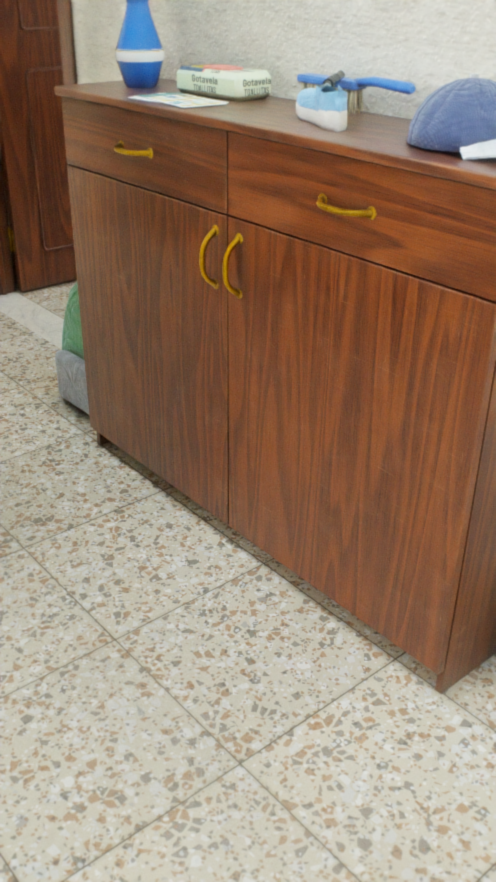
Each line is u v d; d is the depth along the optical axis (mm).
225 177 1589
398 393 1416
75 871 1278
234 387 1779
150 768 1448
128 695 1594
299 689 1611
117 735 1510
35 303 3422
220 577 1905
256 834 1338
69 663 1665
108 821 1356
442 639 1520
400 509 1500
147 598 1839
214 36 1895
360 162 1323
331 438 1587
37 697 1587
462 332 1273
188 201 1703
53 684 1616
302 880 1269
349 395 1511
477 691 1608
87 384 2315
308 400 1604
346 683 1625
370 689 1612
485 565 1507
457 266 1242
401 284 1337
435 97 1265
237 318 1697
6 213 3399
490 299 1215
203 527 2073
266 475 1789
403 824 1355
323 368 1543
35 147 3310
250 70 1745
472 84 1241
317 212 1431
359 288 1410
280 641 1726
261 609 1811
